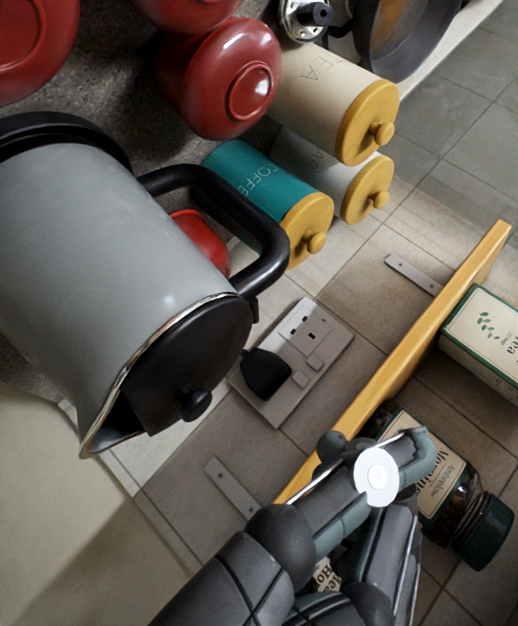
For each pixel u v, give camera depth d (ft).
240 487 1.836
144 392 0.987
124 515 1.860
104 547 1.812
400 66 2.501
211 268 1.167
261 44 1.374
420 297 2.176
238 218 1.407
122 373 0.958
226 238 2.351
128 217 1.148
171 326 0.986
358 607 0.518
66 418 2.071
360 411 1.535
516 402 1.753
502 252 2.252
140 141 1.617
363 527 0.632
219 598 0.479
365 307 2.175
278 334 2.110
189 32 1.184
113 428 1.104
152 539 1.811
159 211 1.257
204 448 1.932
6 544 1.847
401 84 2.659
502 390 1.760
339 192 2.050
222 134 1.462
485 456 1.827
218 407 2.009
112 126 1.500
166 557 1.777
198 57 1.281
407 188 2.486
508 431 1.863
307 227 1.834
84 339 0.993
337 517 0.571
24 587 1.770
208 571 0.510
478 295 1.815
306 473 1.459
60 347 1.016
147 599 1.717
